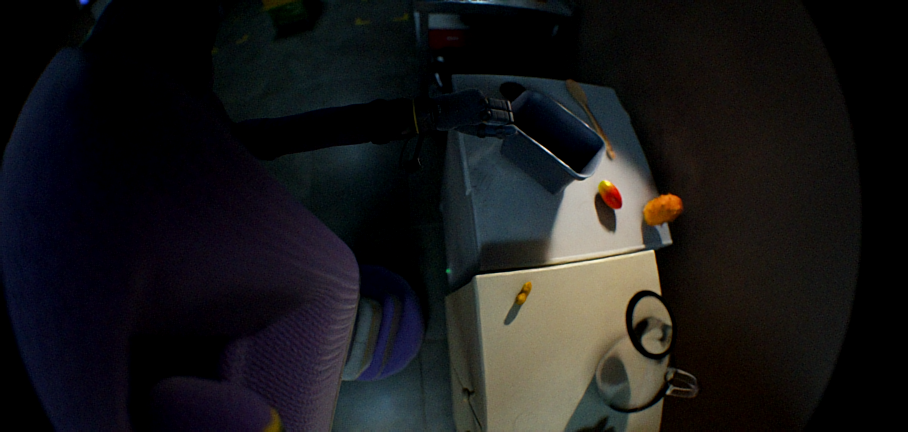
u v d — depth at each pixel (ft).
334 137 1.294
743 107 0.921
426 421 3.664
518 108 1.696
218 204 0.294
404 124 1.311
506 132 1.250
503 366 1.307
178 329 0.300
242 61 6.568
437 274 4.509
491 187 1.939
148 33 0.224
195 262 0.267
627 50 2.155
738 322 1.031
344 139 1.318
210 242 0.286
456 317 2.598
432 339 4.154
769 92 0.600
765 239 0.854
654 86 1.926
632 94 2.303
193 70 0.436
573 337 1.350
